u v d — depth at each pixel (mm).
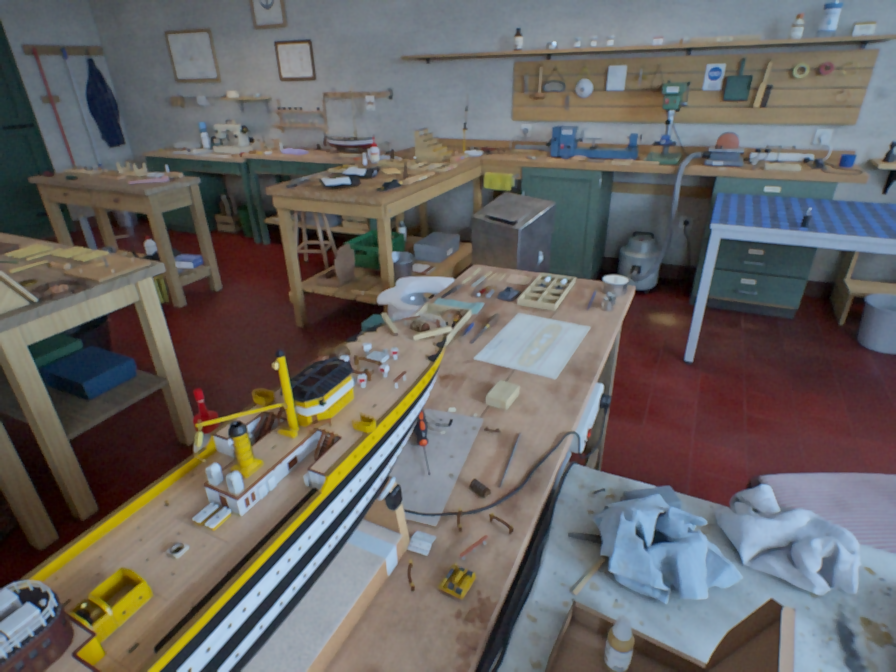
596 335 1394
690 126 3393
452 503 872
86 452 2244
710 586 730
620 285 1606
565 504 889
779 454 2120
